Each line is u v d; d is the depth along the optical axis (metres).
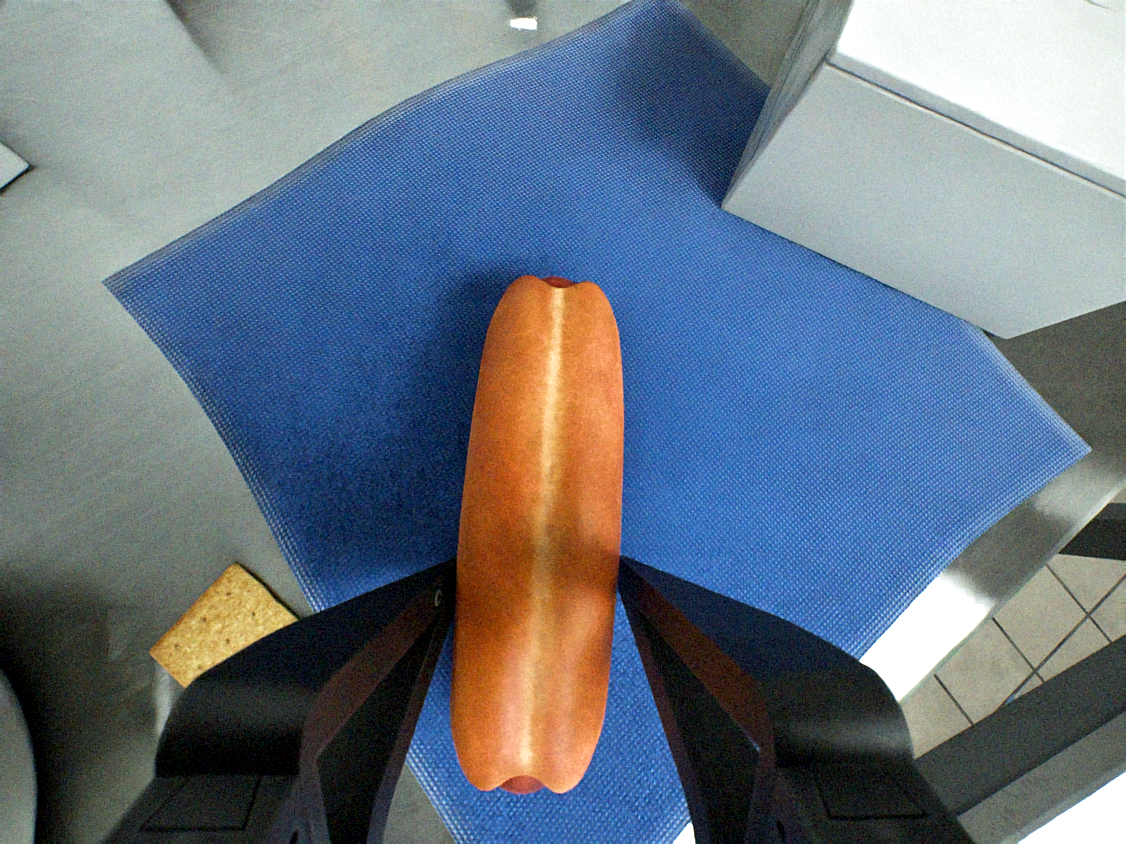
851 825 0.053
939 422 0.164
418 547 0.141
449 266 0.163
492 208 0.169
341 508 0.142
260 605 0.134
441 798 0.127
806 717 0.060
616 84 0.185
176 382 0.148
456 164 0.171
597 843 0.128
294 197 0.163
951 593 0.152
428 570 0.120
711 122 0.184
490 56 0.185
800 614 0.146
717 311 0.167
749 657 0.070
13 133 0.162
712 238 0.173
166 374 0.148
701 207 0.176
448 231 0.165
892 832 0.052
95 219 0.157
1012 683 1.004
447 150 0.172
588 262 0.167
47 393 0.144
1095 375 0.174
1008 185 0.124
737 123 0.185
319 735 0.062
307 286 0.156
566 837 0.128
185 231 0.159
